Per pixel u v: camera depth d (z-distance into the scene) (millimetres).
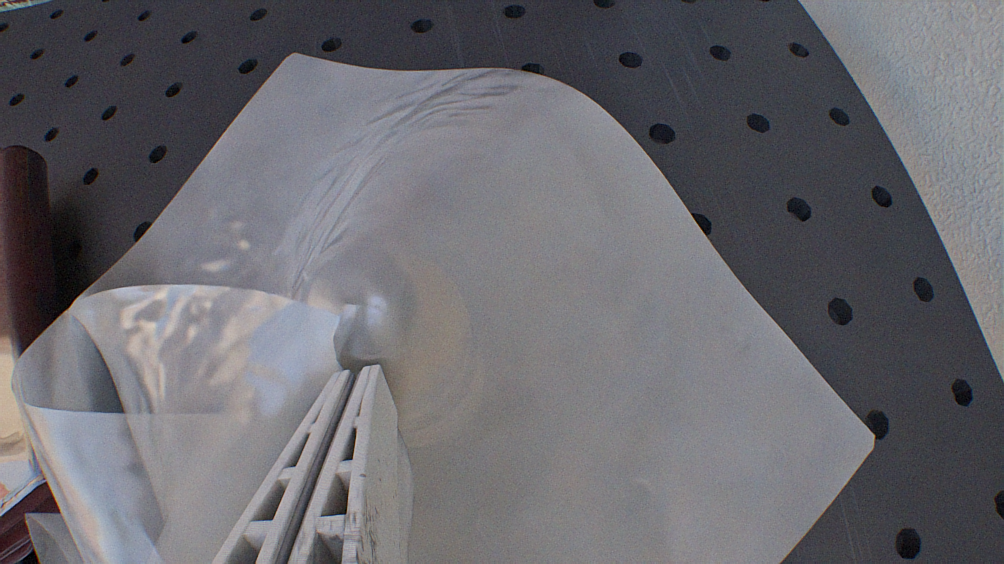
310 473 87
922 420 187
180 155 260
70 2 347
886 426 189
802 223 227
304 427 100
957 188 270
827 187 235
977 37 231
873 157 242
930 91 273
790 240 224
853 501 177
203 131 266
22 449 153
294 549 70
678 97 259
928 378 194
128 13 328
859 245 222
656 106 257
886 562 166
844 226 226
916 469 179
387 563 78
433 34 284
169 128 270
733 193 235
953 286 211
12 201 202
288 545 71
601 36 279
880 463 182
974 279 269
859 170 238
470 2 295
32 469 149
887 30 294
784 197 233
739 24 282
